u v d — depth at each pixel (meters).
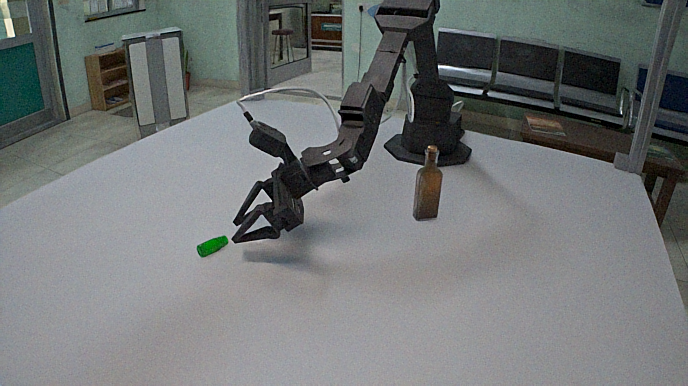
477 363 0.454
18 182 2.573
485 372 0.441
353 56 3.836
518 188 0.850
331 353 0.476
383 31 0.686
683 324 0.467
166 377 0.433
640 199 0.807
